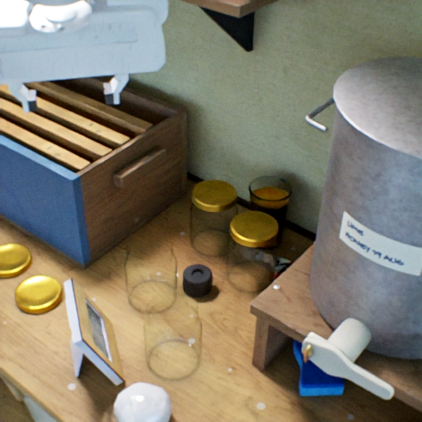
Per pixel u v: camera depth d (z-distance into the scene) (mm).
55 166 1058
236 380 959
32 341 1011
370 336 789
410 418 903
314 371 940
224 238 1225
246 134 1219
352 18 955
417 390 760
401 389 762
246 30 1071
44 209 1131
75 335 874
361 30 955
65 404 917
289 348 1010
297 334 842
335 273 792
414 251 691
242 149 1245
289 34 1045
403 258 702
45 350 997
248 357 995
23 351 994
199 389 945
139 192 1194
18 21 572
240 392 941
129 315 1062
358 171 692
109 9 592
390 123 663
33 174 1095
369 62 793
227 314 1068
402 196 661
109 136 1138
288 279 916
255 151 1225
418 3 875
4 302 1078
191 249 1198
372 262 730
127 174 1106
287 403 926
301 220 1233
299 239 1226
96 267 1154
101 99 1335
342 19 967
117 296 1097
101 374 963
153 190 1230
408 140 639
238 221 1079
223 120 1241
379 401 928
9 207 1215
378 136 647
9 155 1116
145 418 845
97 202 1102
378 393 733
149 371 970
